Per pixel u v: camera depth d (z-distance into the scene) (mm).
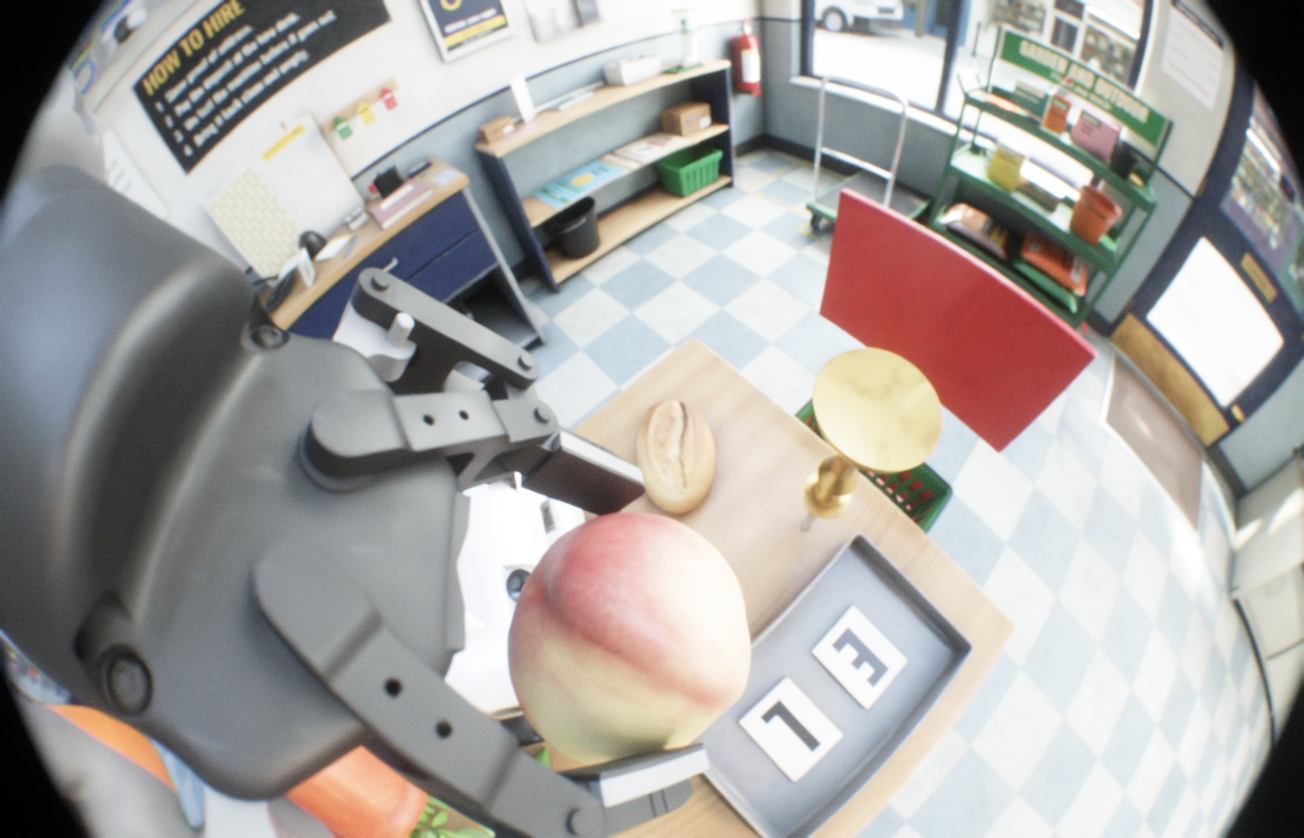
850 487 305
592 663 86
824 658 369
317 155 935
